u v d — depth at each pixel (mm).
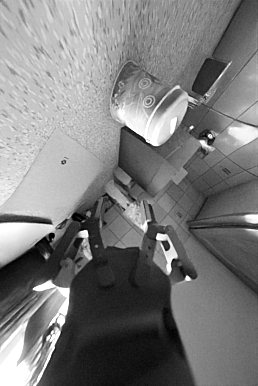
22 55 88
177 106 117
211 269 528
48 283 58
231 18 267
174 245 90
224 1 220
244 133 325
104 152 270
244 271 434
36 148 125
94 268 62
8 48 85
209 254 559
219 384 416
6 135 102
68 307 51
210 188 601
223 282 510
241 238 305
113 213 604
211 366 422
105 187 428
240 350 446
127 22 119
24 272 252
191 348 424
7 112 95
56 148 149
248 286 507
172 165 208
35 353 441
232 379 424
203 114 363
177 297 467
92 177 312
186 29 182
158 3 135
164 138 178
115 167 385
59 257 68
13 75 89
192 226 574
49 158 151
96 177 334
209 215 493
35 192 171
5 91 90
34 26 87
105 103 154
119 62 128
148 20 133
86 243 398
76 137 168
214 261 545
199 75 230
